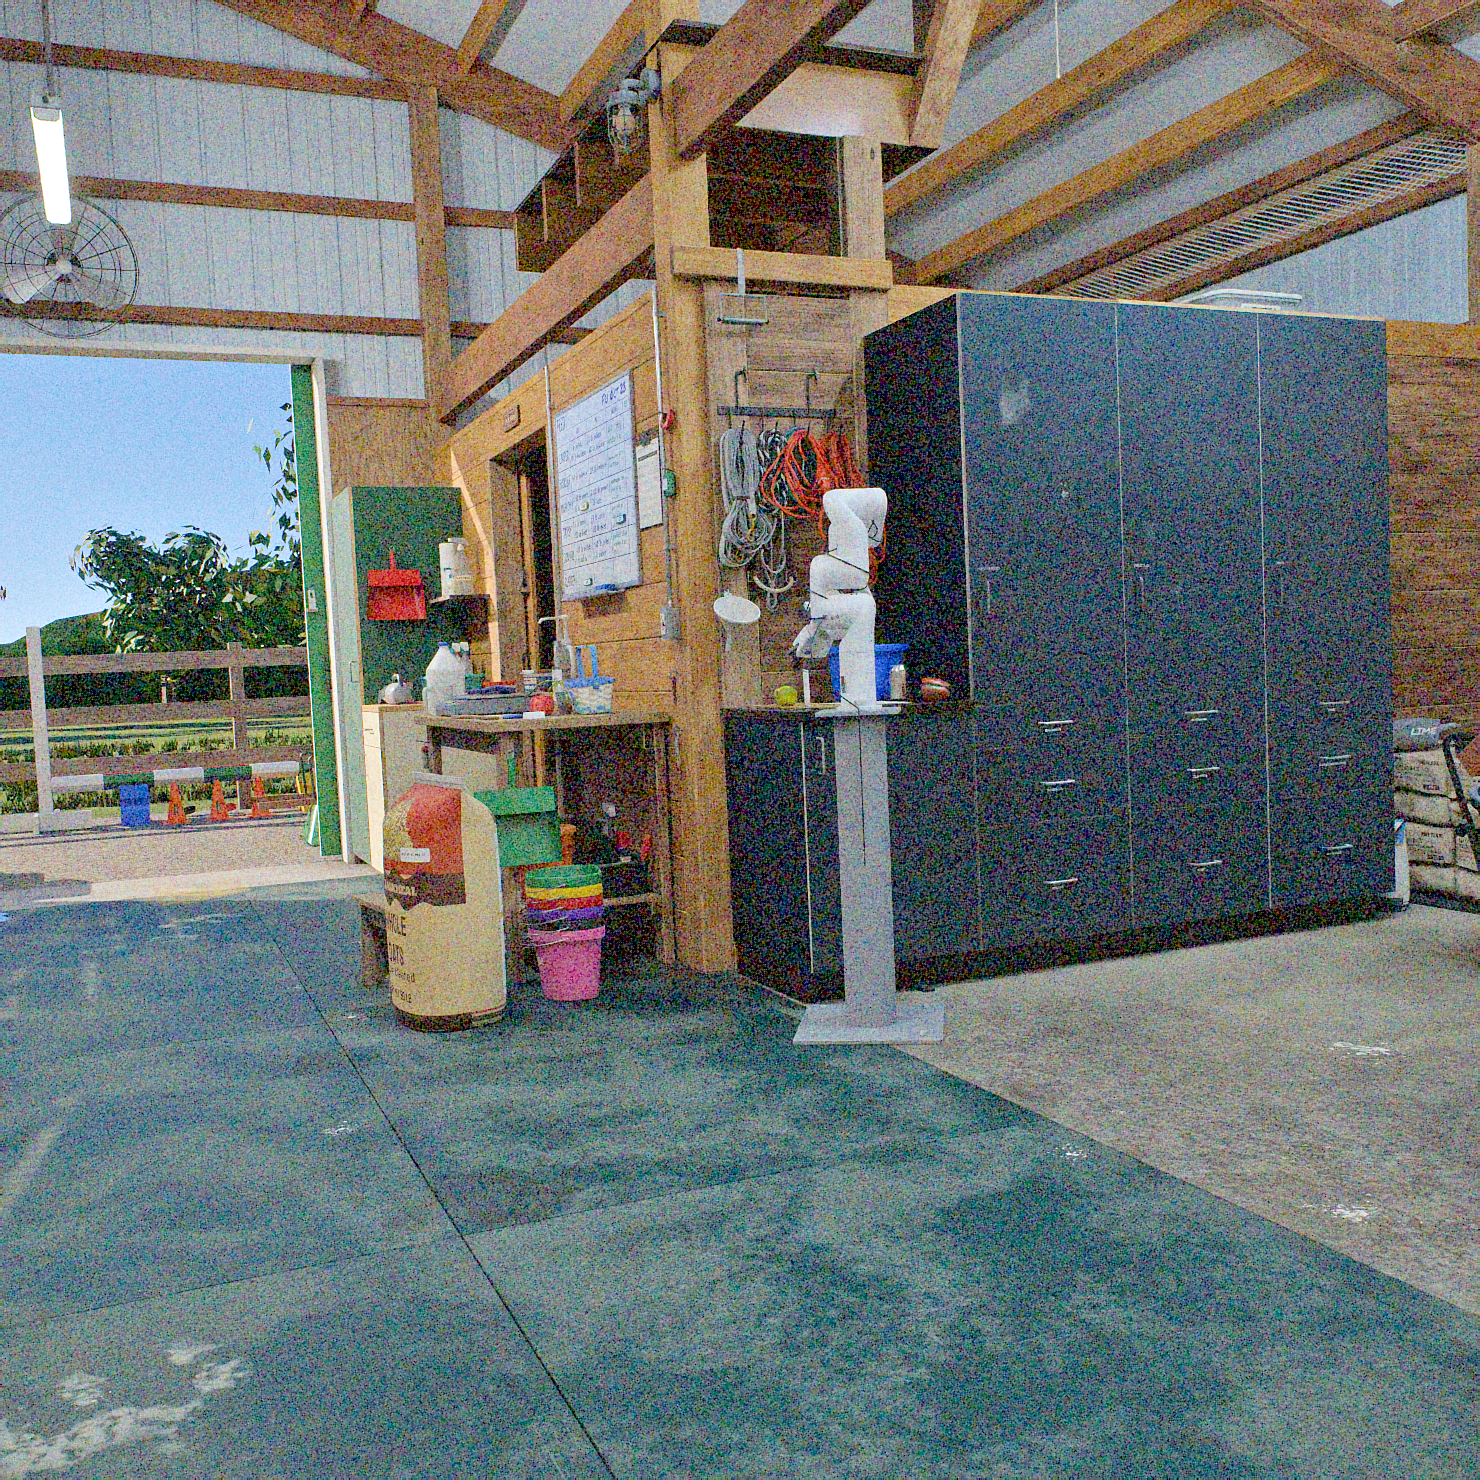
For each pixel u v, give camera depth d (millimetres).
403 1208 2782
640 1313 2285
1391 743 5054
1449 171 6332
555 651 5908
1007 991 4318
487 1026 4178
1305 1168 2777
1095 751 4554
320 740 8100
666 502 4722
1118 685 4579
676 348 4623
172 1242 2664
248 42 7764
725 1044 3865
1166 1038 3729
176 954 5519
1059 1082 3395
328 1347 2217
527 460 6920
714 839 4743
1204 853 4743
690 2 4596
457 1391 2063
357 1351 2200
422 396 8204
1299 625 4866
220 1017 4444
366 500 7315
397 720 6916
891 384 4689
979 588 4361
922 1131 3091
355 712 7535
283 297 7886
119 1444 1960
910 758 4296
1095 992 4257
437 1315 2311
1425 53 5885
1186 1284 2300
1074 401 4470
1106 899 4594
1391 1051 3524
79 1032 4332
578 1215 2705
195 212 7692
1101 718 4558
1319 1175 2737
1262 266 7491
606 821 4998
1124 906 4623
